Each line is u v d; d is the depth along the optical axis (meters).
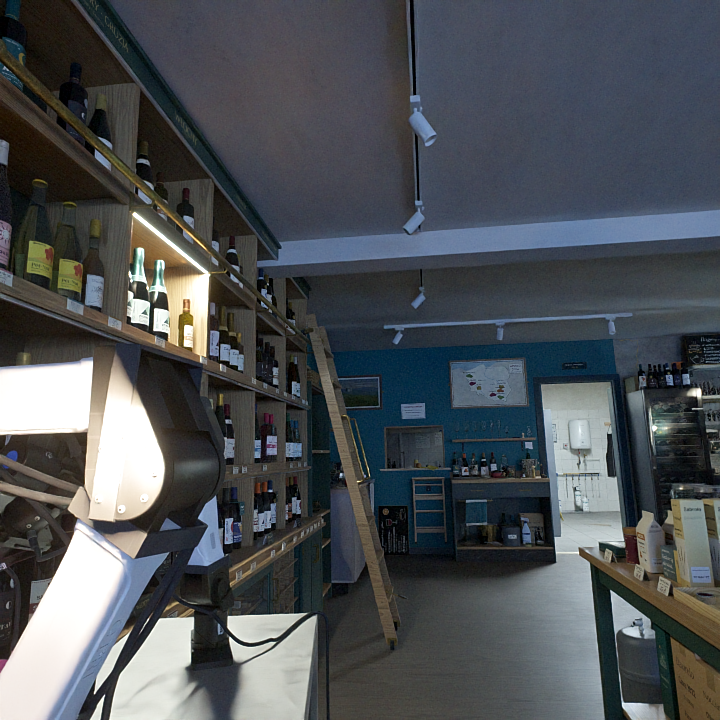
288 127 2.229
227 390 2.864
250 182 2.668
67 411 0.403
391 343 6.626
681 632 1.443
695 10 1.679
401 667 3.047
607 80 1.989
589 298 4.851
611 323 5.390
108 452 0.367
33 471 0.480
